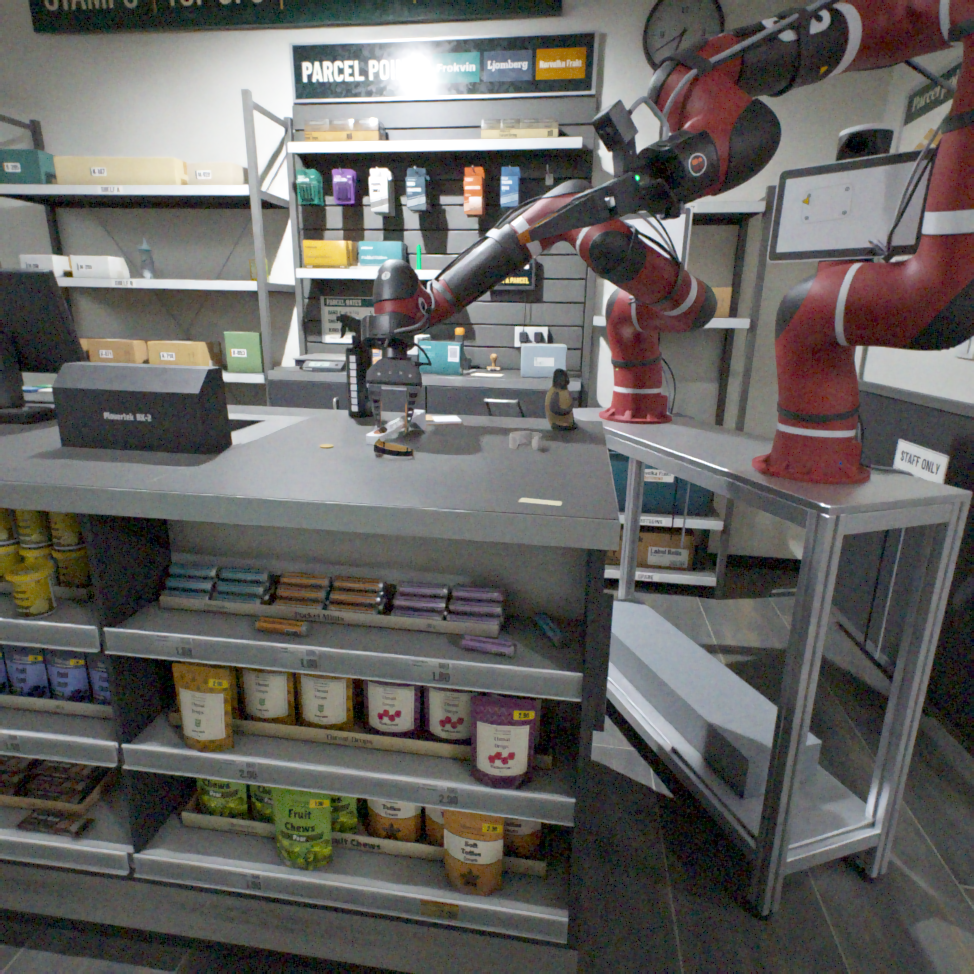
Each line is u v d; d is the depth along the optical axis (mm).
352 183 2631
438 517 811
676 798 1561
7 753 1055
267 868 1056
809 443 1181
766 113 758
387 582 1065
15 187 2616
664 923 1247
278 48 2688
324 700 1038
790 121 2478
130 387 1063
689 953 1192
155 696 1097
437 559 1039
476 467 1018
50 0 2738
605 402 2870
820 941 1222
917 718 1244
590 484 930
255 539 1081
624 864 1374
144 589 1051
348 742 1035
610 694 1765
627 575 2181
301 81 2681
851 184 1096
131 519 1011
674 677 1628
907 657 1223
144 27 2708
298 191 2675
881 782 1301
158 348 2754
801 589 1087
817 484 1151
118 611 994
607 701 1937
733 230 2606
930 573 1163
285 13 2610
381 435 1167
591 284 2379
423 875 1047
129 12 2702
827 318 1053
